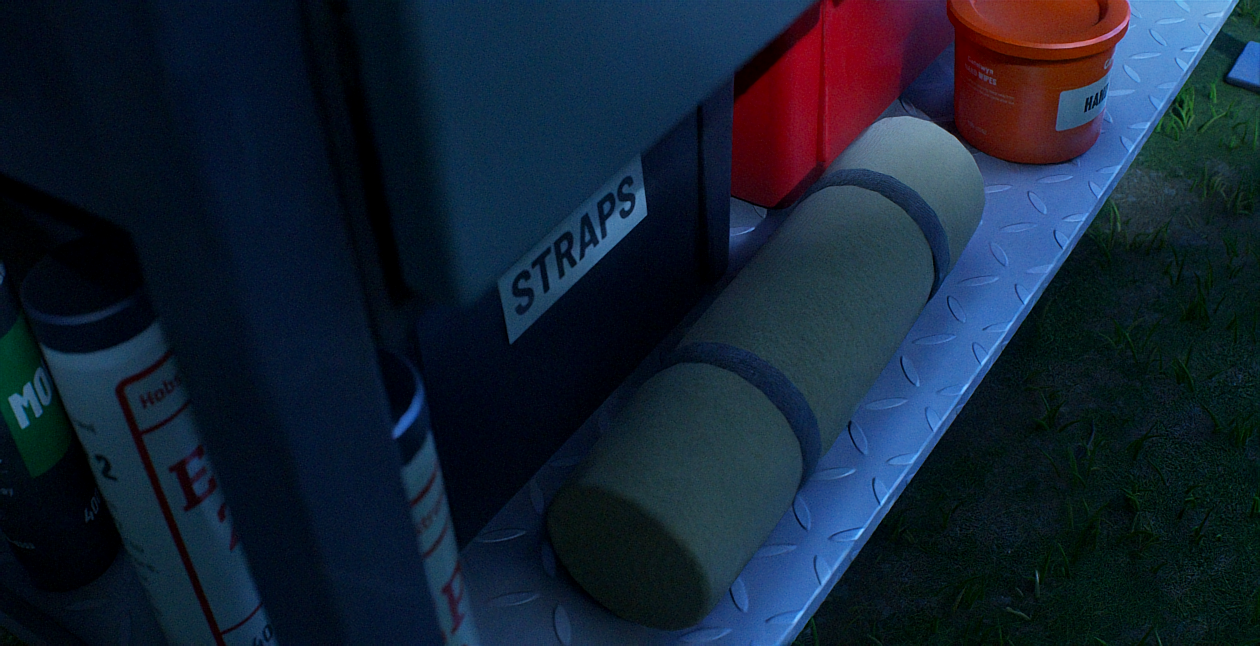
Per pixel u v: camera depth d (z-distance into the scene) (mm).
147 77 283
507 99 339
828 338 724
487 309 679
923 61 1038
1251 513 1062
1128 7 920
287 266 323
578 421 795
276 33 297
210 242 305
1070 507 1065
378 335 362
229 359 331
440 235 341
